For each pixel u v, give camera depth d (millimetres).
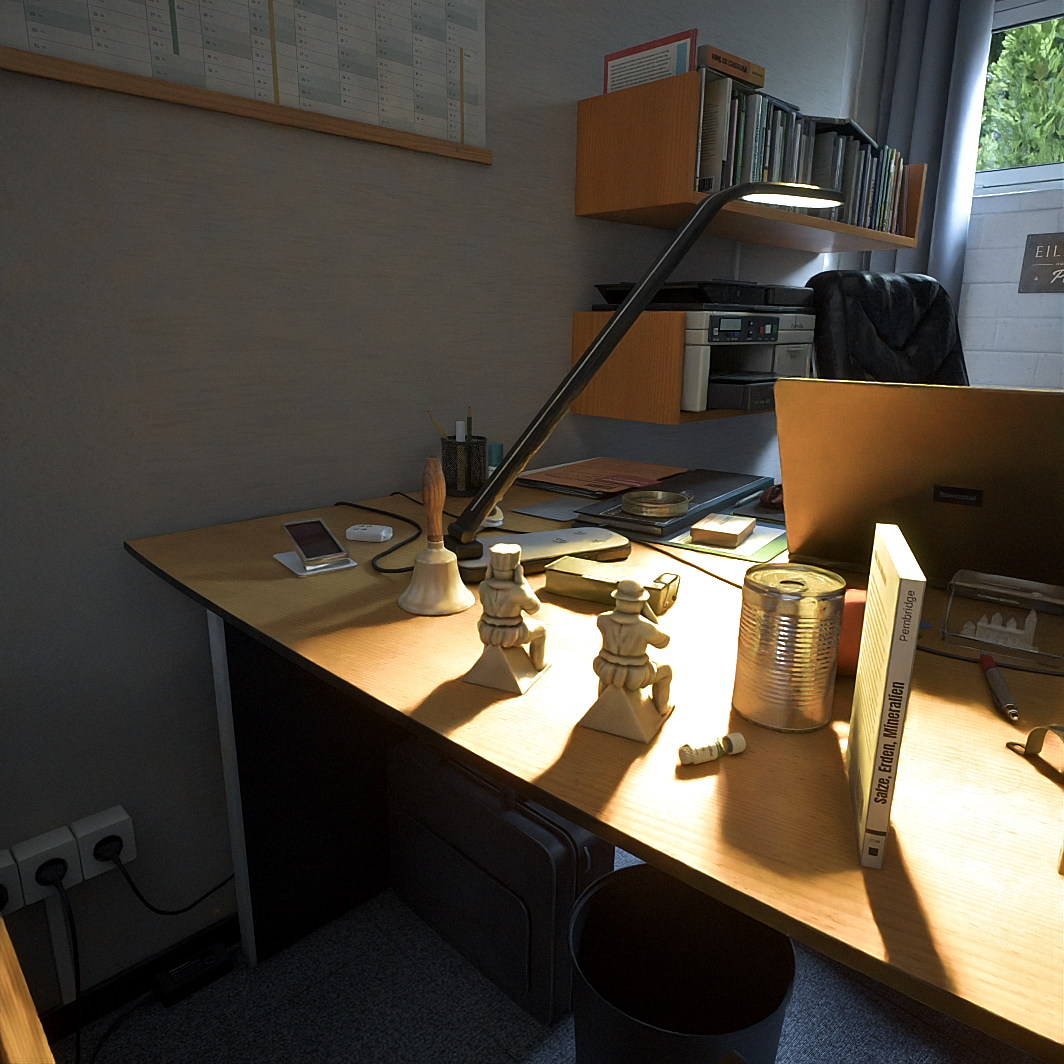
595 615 806
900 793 503
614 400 1575
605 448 1778
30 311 955
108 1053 1128
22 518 992
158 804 1194
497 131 1393
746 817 477
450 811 1259
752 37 1863
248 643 1155
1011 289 2884
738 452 2191
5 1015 310
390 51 1217
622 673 559
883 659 421
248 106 1076
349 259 1240
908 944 380
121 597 1096
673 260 956
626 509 1159
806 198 1016
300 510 1266
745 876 426
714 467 2118
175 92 1010
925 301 1849
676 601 850
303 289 1196
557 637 749
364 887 1412
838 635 570
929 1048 1149
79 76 934
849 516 910
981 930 389
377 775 1382
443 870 1285
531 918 1146
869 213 1930
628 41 1578
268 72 1094
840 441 855
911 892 415
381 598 849
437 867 1297
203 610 1184
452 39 1289
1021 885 421
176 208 1048
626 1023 834
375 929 1363
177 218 1051
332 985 1247
